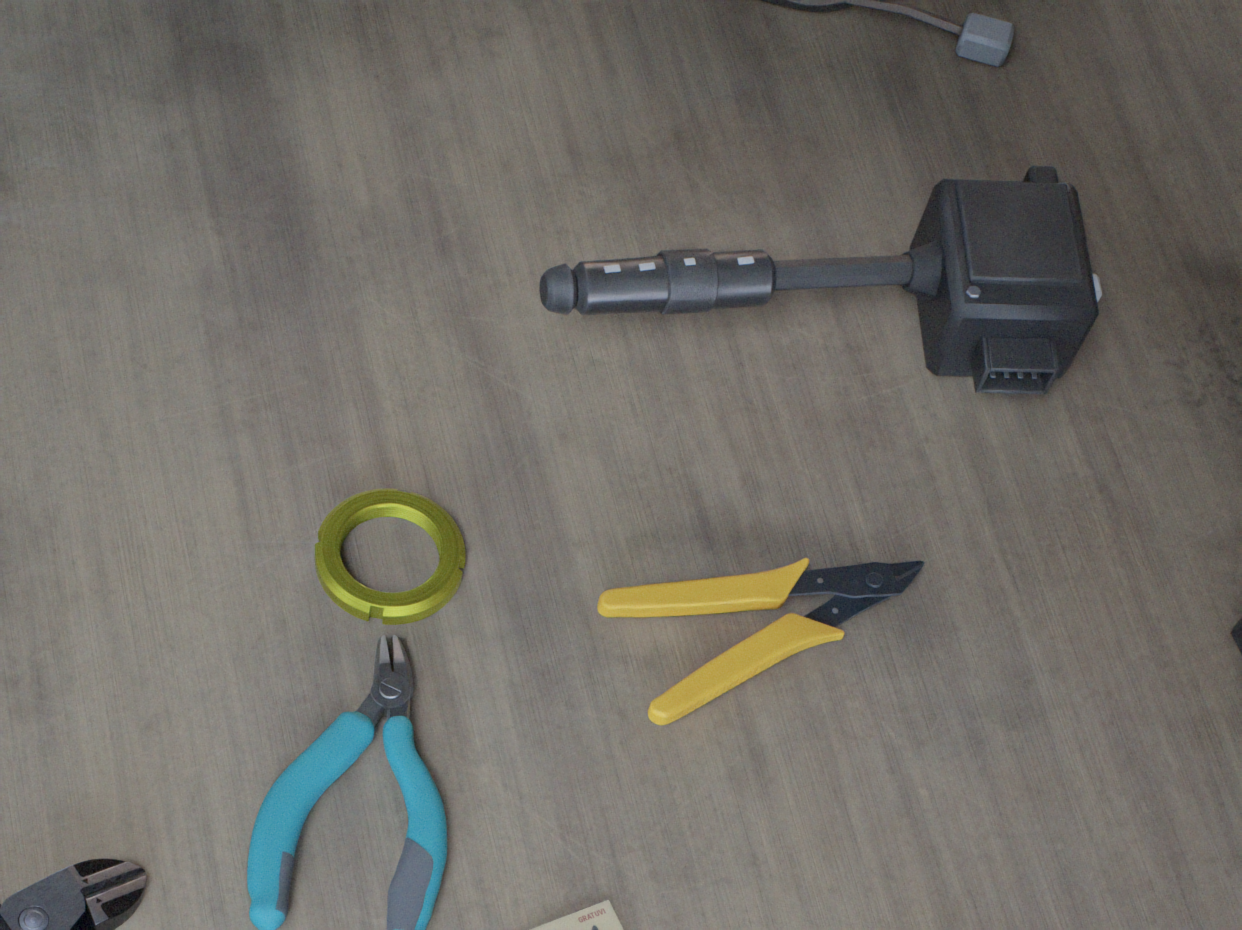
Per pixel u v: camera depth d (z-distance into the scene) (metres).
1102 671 0.814
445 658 0.792
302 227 0.863
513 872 0.760
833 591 0.807
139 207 0.860
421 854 0.746
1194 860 0.786
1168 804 0.794
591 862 0.764
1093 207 0.903
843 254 0.882
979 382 0.837
